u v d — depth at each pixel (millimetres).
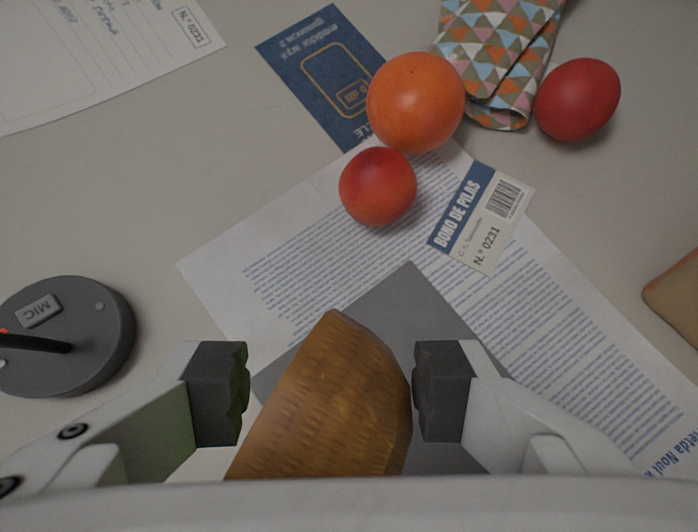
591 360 292
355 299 300
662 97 356
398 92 281
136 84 345
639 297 307
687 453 278
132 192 319
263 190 323
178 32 361
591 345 295
